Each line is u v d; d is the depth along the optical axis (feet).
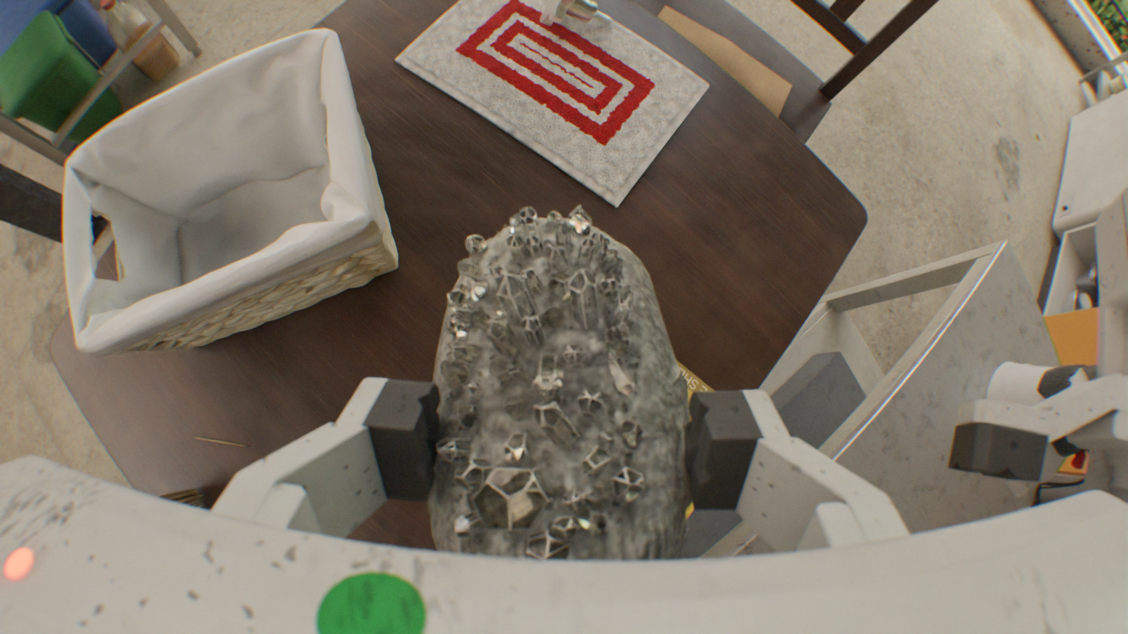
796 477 0.239
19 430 2.945
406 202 1.308
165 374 1.153
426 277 1.293
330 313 1.247
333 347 1.238
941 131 4.687
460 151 1.345
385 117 1.328
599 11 1.463
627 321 0.332
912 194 4.470
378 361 1.251
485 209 1.334
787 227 1.451
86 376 1.102
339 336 1.244
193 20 3.680
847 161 4.381
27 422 2.978
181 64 3.618
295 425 1.199
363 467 0.264
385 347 1.257
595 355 0.312
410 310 1.277
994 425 0.244
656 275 1.374
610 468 0.280
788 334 1.409
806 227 1.461
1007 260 1.966
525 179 1.359
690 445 0.312
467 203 1.330
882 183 4.418
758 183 1.455
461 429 0.295
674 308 1.370
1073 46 5.705
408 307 1.277
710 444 0.266
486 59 1.375
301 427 1.201
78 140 3.091
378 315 1.264
